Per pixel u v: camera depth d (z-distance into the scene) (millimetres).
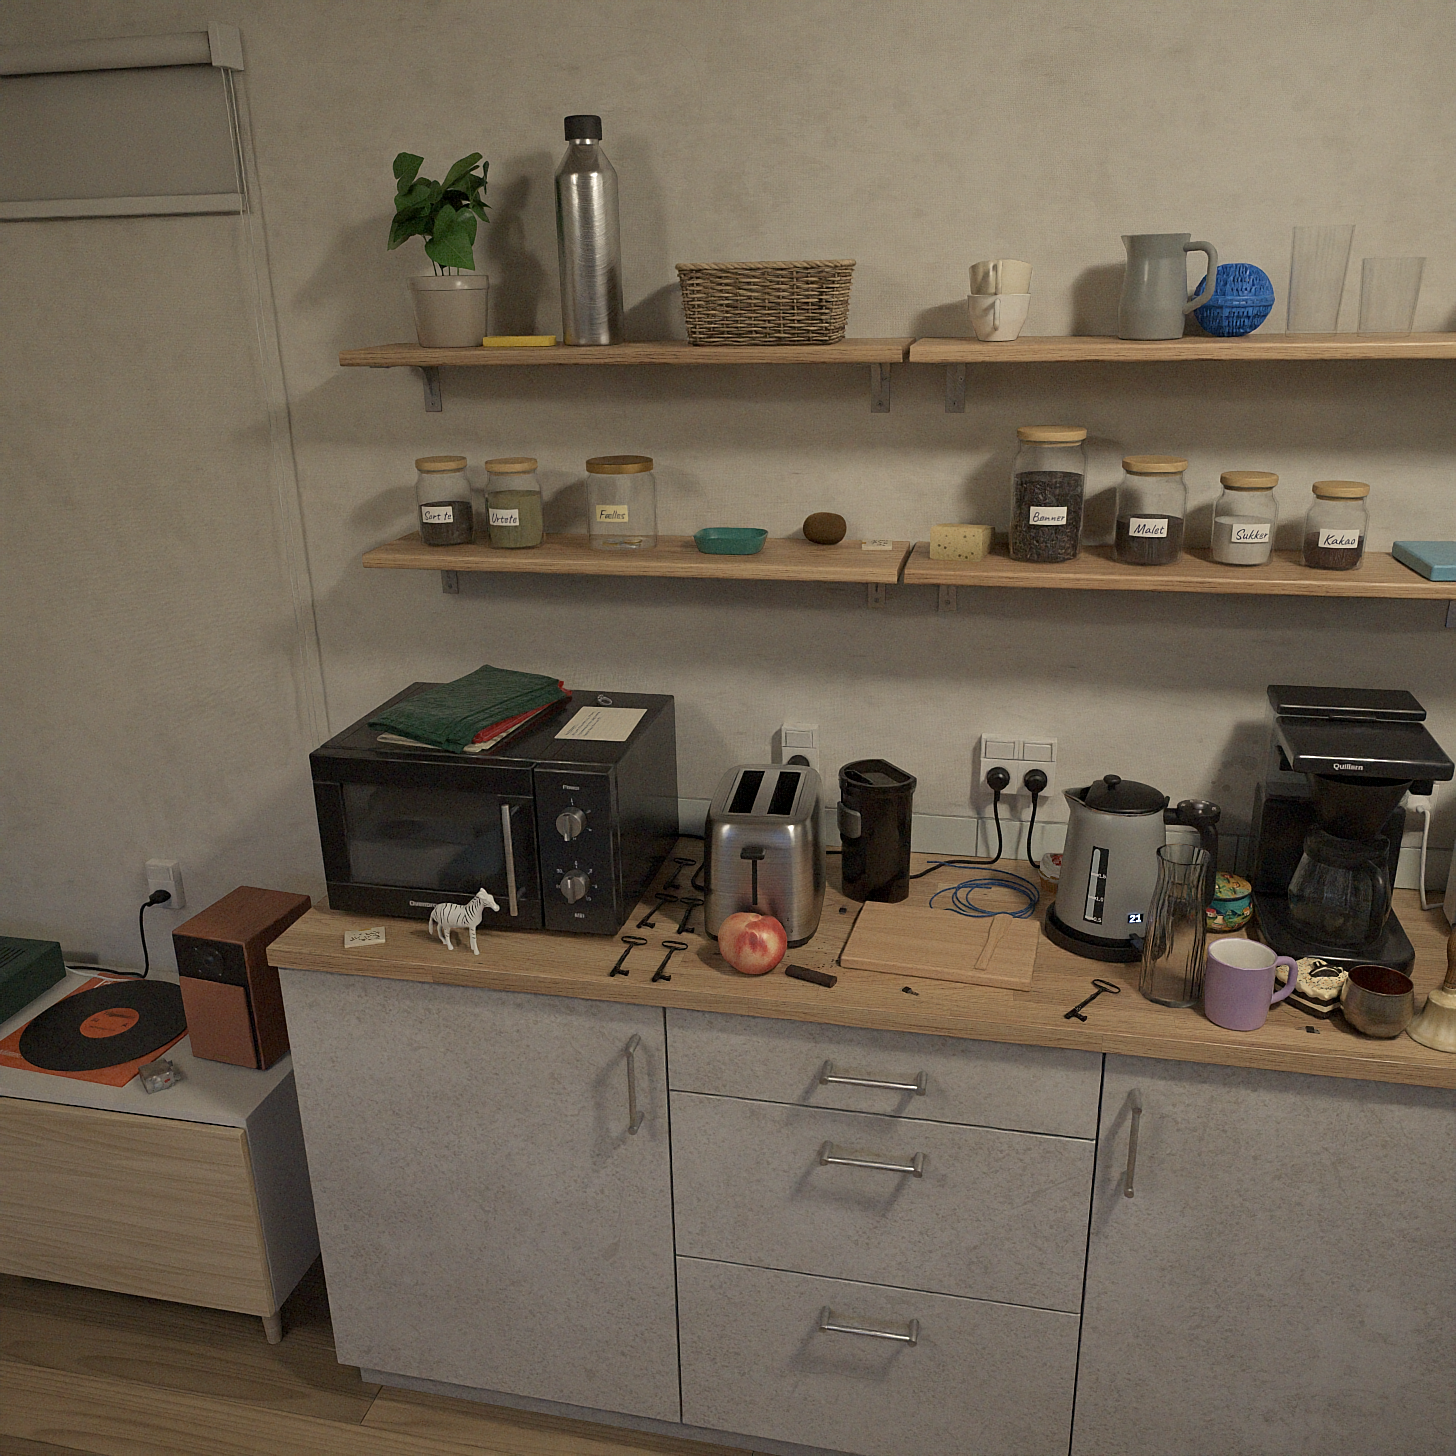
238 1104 2206
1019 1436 1954
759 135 1895
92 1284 2364
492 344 1942
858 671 2129
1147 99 1772
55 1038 2396
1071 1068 1732
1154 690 2032
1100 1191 1784
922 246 1896
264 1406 2279
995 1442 1968
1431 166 1725
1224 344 1669
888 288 1925
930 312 1923
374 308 2109
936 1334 1926
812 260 1764
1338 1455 1839
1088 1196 1791
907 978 1819
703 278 1805
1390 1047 1637
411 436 2168
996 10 1777
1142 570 1816
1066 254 1857
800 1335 1984
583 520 2149
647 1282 2017
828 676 2144
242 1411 2269
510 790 1880
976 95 1816
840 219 1908
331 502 2240
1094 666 2041
